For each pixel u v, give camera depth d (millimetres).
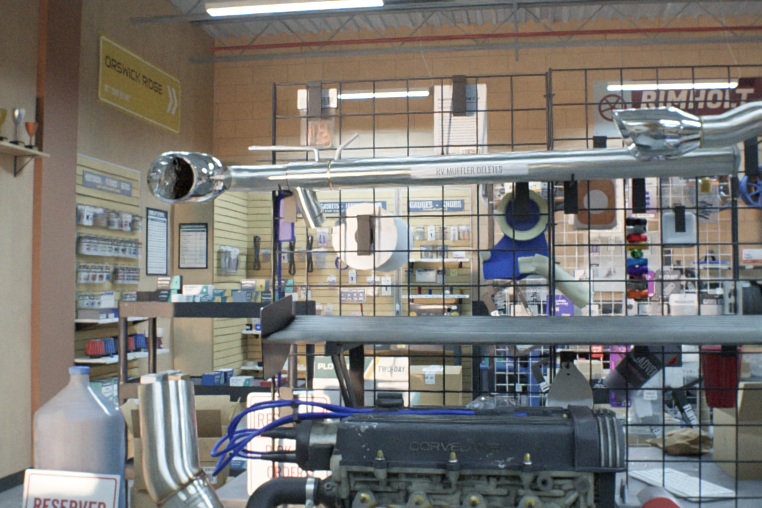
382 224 1948
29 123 5885
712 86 8336
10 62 5844
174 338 8660
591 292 1881
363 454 1445
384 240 1945
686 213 1838
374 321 1866
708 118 1649
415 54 8782
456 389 4355
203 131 9551
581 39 9269
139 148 7921
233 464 4116
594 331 1718
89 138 6978
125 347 4164
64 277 6434
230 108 9854
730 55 9011
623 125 1726
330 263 9561
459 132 1934
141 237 7951
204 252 8650
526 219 1903
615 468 1366
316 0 5894
